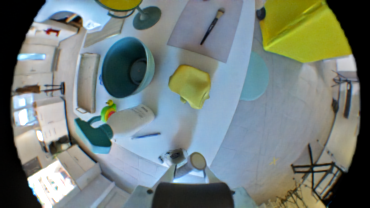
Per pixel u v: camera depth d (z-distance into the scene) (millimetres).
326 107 724
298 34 345
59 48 1349
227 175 1180
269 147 1035
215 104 303
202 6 247
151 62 223
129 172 1431
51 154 927
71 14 540
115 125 178
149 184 1414
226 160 1141
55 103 1142
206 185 64
